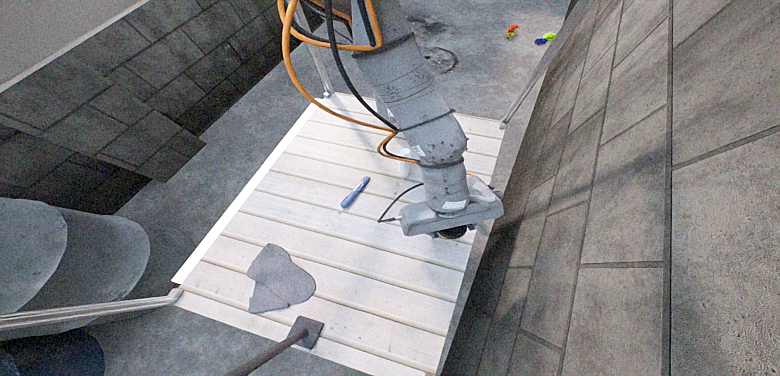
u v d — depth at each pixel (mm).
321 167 756
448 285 587
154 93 1433
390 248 633
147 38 1303
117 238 1019
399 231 653
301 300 579
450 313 559
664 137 478
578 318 477
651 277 375
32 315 359
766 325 242
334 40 227
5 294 712
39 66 54
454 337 1140
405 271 605
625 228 467
